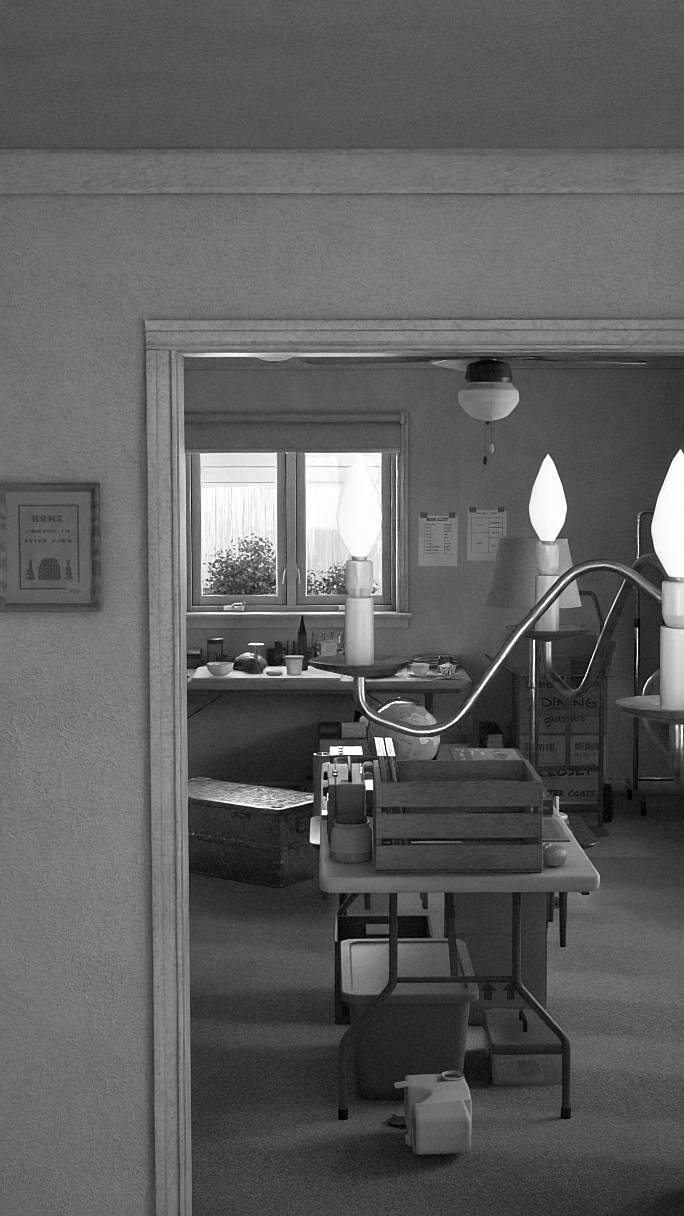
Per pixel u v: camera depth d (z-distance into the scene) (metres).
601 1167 4.589
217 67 2.630
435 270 3.385
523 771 5.044
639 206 3.378
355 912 7.206
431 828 4.707
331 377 9.556
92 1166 3.518
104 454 3.407
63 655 3.437
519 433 9.588
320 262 3.382
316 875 7.398
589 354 3.470
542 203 3.376
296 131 3.137
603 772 9.237
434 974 5.220
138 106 2.914
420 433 9.584
